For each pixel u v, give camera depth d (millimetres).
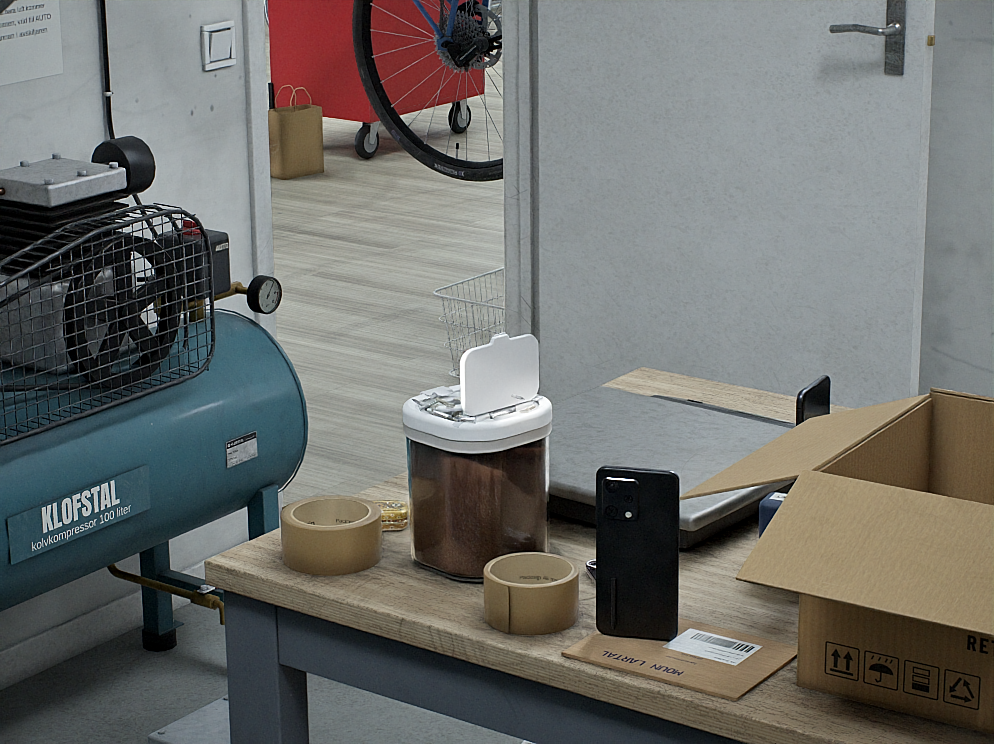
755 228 4943
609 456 2496
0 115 3941
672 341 5138
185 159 4321
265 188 4494
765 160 4888
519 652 2129
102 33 4088
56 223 3661
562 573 2215
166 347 3804
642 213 5103
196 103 4320
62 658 4260
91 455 3692
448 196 7840
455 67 5725
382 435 5473
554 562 2220
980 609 1820
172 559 4475
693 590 2261
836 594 1870
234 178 4438
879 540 1905
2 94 3937
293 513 2341
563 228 5238
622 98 5061
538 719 2154
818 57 4756
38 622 4212
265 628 2335
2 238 3750
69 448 3666
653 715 2055
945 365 5124
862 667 2008
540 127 5208
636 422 2604
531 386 2296
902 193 4718
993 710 1949
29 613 4190
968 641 1946
